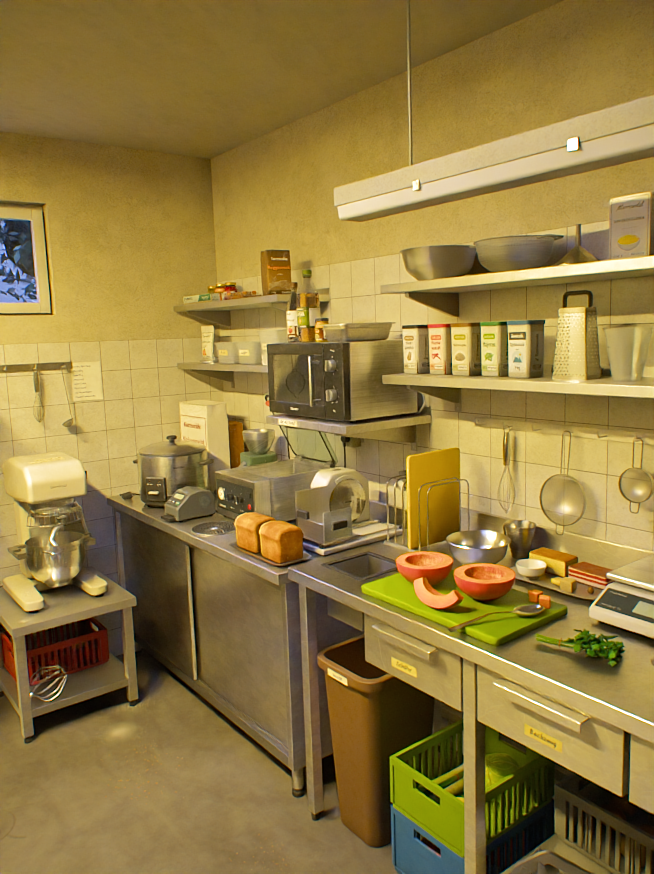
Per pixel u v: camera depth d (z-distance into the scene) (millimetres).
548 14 2148
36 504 3055
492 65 2329
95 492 3620
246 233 3635
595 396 2163
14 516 3393
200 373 3775
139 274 3658
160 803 2562
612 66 2007
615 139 1368
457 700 1812
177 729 3042
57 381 3458
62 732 3048
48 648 3192
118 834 2409
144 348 3710
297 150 3216
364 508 2859
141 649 3836
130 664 3215
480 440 2545
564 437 2266
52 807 2560
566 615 1868
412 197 1814
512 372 2141
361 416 2543
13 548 3165
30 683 3045
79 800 2594
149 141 3459
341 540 2584
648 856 1807
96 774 2745
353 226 2967
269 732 2683
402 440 2769
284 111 3062
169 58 2439
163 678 3501
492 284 2127
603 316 2113
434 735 2259
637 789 1429
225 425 3672
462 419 2603
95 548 3646
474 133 2417
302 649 2373
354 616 2244
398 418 2647
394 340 2607
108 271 3560
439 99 2523
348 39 2331
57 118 3054
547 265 2240
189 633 3100
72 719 3150
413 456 2387
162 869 2243
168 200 3717
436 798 2149
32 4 2016
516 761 2191
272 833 2389
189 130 3297
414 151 2646
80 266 3475
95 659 3334
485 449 2531
